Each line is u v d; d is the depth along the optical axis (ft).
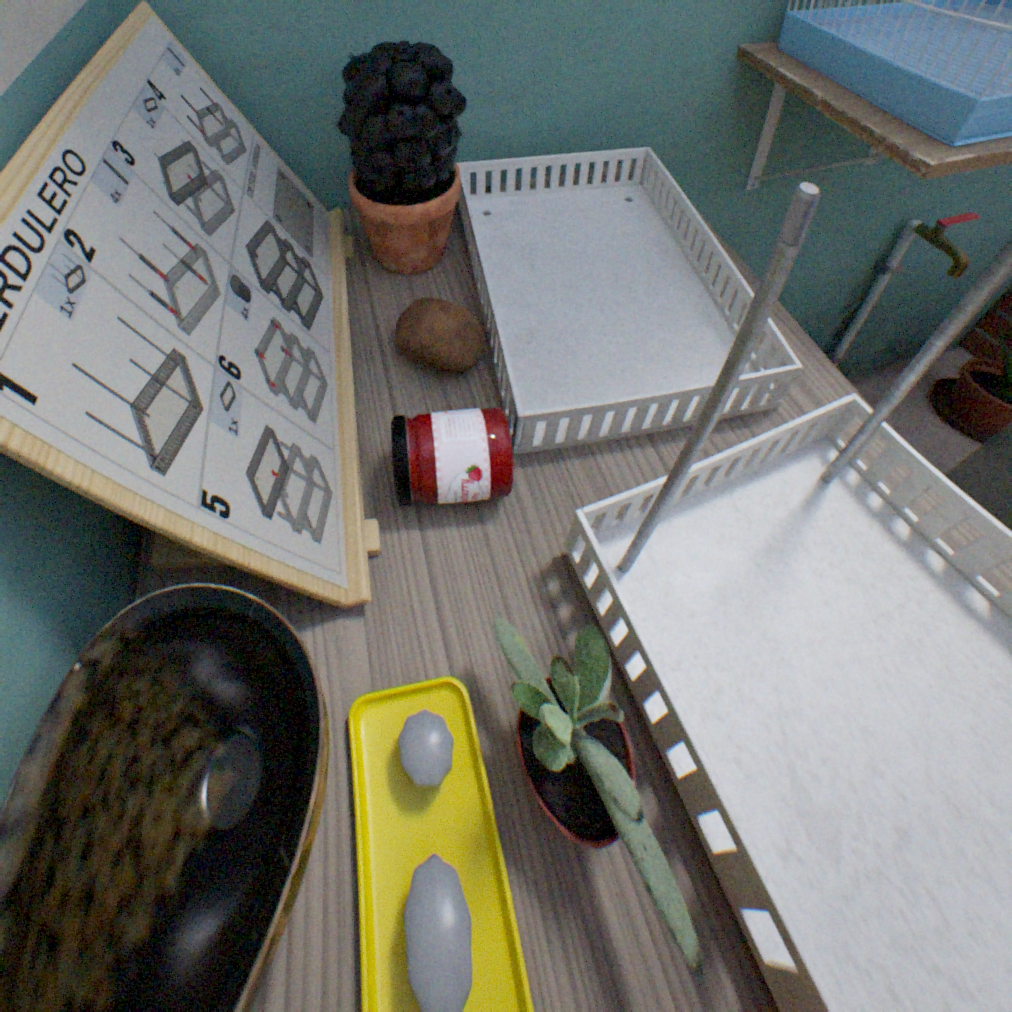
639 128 2.374
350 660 1.015
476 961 0.738
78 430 0.771
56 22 1.323
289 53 1.945
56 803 0.716
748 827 0.782
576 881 0.782
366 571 1.113
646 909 0.768
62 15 1.363
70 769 0.742
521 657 0.858
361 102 1.601
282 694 0.900
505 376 1.490
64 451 0.729
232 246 1.461
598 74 2.199
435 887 0.719
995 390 3.656
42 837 0.689
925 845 0.784
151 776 0.829
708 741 0.842
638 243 2.001
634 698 0.928
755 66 2.154
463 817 0.819
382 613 1.092
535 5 2.003
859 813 0.796
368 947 0.743
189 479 0.911
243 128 1.888
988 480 2.790
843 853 0.773
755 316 0.621
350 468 1.323
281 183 1.939
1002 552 0.943
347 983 0.742
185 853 0.798
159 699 0.871
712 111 2.397
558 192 2.282
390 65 1.616
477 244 1.812
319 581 1.037
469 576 1.149
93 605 0.977
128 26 1.525
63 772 0.725
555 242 2.042
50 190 0.974
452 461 1.201
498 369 1.564
